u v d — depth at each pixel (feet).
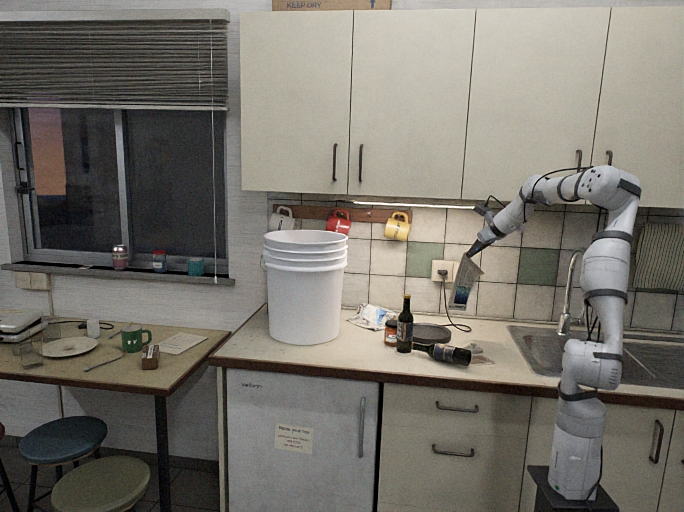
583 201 5.186
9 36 6.699
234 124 6.672
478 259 6.502
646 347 5.798
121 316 7.519
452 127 5.238
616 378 3.088
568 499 3.308
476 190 5.328
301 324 5.449
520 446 4.895
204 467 7.809
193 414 7.668
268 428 5.312
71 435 6.078
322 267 5.340
